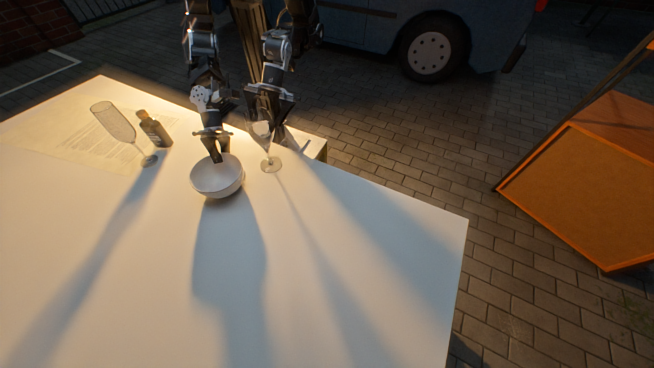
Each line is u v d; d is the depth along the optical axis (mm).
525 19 1636
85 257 586
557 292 1177
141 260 580
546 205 1313
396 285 539
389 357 459
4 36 2578
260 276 554
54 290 540
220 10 2841
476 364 1006
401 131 1914
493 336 1066
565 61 2583
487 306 1143
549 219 1332
